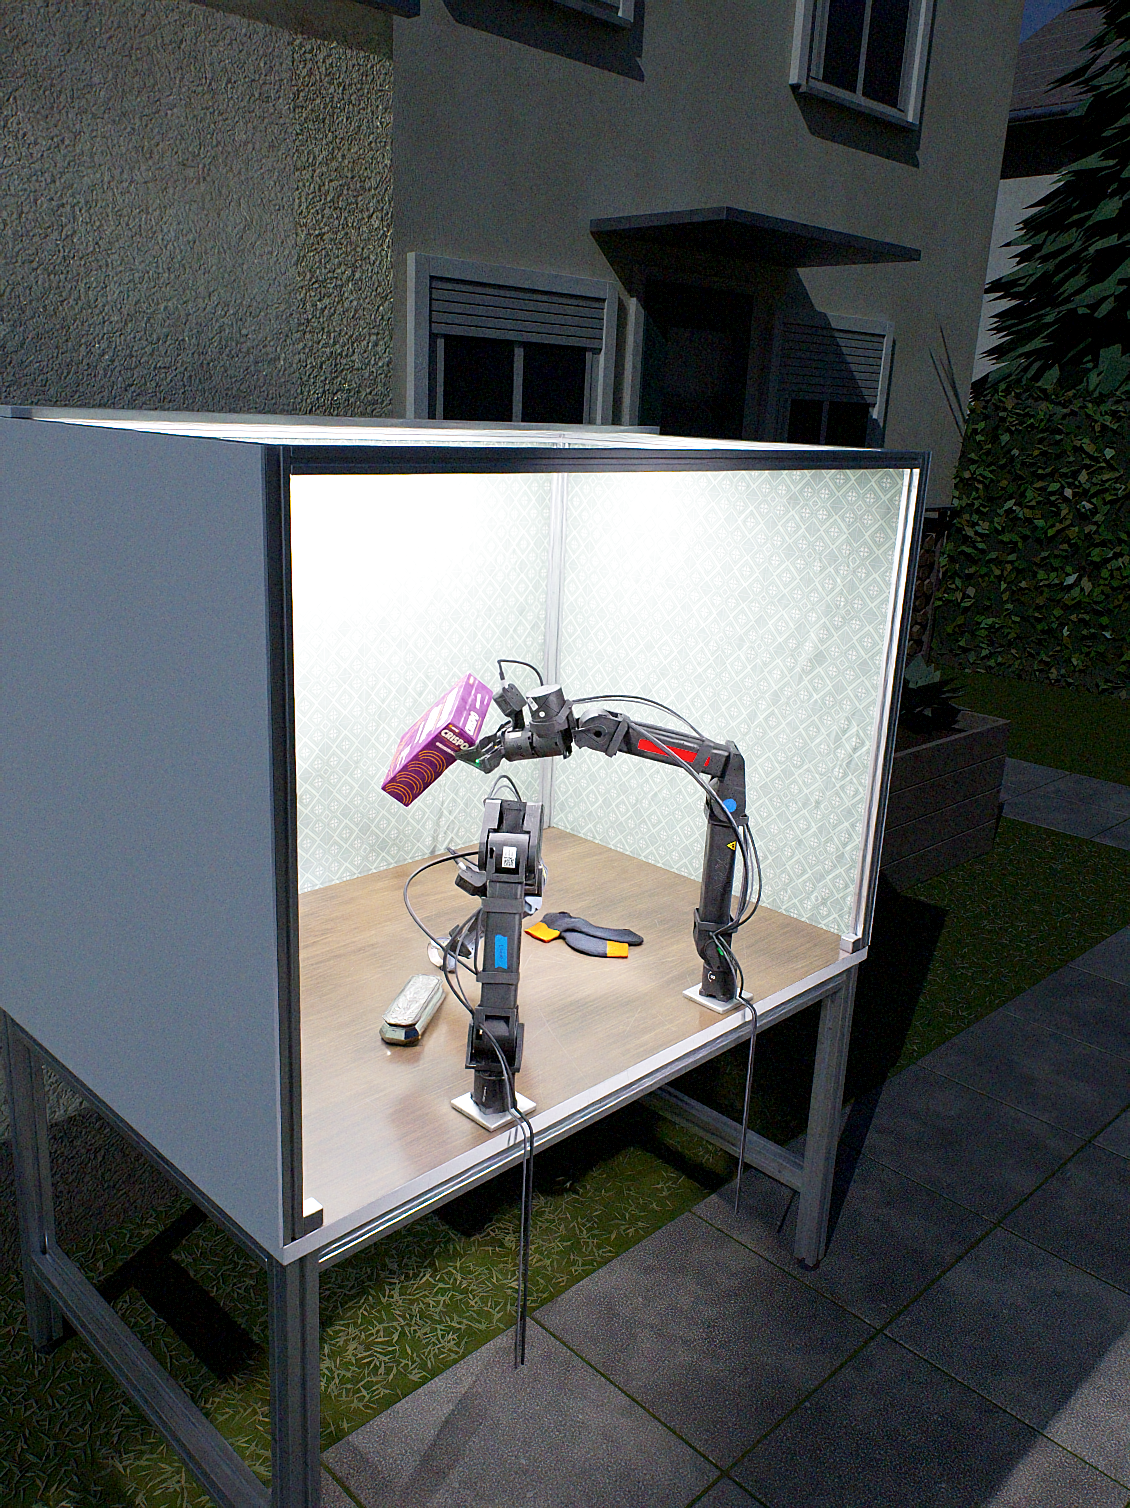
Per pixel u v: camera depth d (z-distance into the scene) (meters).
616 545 2.711
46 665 1.693
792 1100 3.255
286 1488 1.624
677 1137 3.066
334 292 2.524
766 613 2.455
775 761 2.502
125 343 2.248
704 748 2.012
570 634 2.861
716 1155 3.000
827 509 2.316
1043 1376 2.357
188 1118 1.614
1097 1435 2.229
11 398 2.132
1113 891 4.829
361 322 2.584
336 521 2.397
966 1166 2.998
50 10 2.041
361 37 2.438
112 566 1.499
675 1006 2.135
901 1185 2.911
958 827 4.935
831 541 2.321
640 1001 2.148
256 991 1.423
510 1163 1.788
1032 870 5.014
